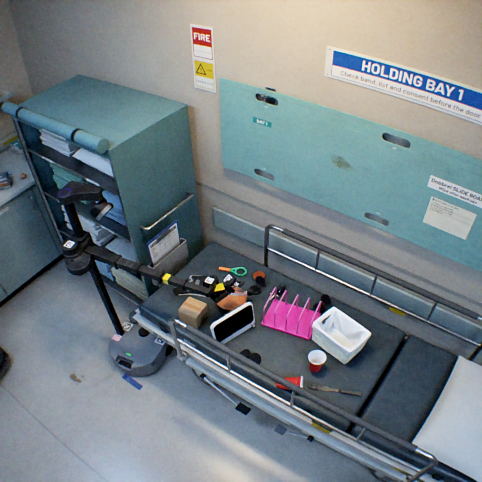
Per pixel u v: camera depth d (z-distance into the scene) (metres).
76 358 2.860
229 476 2.297
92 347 2.931
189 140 2.367
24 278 3.197
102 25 2.259
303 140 1.968
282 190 2.302
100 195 1.980
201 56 2.020
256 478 2.288
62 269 3.458
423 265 2.057
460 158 1.573
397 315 2.383
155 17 2.017
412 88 1.541
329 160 1.954
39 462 2.291
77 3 2.250
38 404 2.585
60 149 2.418
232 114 2.112
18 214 2.915
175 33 2.018
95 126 2.077
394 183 1.826
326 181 2.039
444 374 1.981
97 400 2.636
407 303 2.243
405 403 1.882
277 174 2.192
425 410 1.849
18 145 3.102
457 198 1.685
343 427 1.830
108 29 2.254
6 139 3.158
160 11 1.974
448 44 1.354
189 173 2.503
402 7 1.361
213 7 1.800
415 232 1.915
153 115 2.137
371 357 2.072
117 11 2.127
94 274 2.359
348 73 1.657
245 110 2.050
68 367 2.805
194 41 1.981
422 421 1.809
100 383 2.728
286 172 2.149
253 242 2.686
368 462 2.043
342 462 2.347
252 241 2.685
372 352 2.092
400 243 2.060
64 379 2.735
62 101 2.308
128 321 2.915
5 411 2.525
